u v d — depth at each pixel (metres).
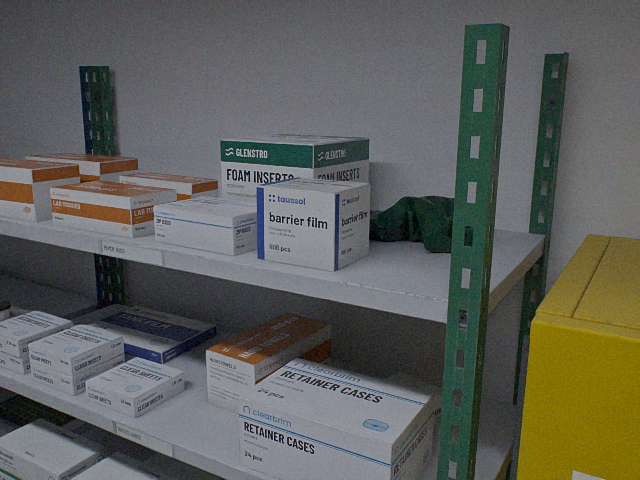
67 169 1.181
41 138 1.769
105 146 1.603
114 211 1.016
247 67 1.348
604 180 1.021
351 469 0.845
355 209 0.855
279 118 1.331
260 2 1.298
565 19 1.003
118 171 1.287
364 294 0.767
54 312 1.624
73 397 1.166
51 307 1.662
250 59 1.340
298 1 1.251
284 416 0.890
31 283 1.873
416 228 0.974
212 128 1.433
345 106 1.243
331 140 1.059
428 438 0.944
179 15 1.418
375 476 0.826
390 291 0.747
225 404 1.122
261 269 0.845
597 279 0.766
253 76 1.344
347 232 0.842
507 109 1.079
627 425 0.598
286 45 1.286
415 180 1.196
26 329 1.292
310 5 1.238
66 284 1.844
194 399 1.163
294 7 1.258
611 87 0.988
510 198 1.108
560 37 1.013
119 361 1.261
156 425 1.070
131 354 1.355
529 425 0.650
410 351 1.277
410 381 1.159
